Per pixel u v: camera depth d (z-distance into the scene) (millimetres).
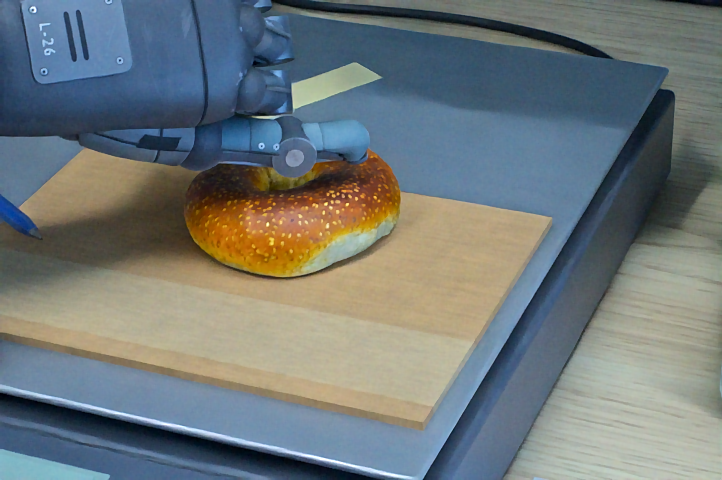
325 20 1065
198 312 806
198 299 815
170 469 746
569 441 846
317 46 1037
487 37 1207
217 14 769
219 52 769
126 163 920
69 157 935
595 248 900
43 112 753
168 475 745
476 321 795
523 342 814
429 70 1008
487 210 873
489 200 889
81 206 885
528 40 1202
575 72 1002
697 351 904
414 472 716
